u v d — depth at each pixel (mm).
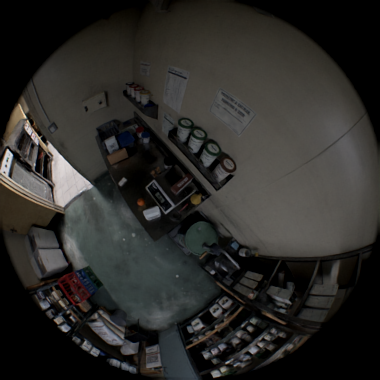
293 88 149
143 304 1045
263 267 862
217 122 491
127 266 1270
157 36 216
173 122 730
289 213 429
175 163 1054
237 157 533
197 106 507
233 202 762
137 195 870
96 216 1400
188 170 959
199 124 584
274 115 274
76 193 1386
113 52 280
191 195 991
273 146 352
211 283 1456
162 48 299
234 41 133
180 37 199
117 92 728
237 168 575
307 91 115
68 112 450
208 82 363
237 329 478
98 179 1561
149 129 1052
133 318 835
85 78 328
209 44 193
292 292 276
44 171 1029
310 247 346
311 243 337
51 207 841
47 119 265
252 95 284
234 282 751
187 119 576
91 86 449
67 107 402
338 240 159
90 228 1294
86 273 846
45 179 905
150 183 875
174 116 689
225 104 390
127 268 1256
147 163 996
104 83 528
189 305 1207
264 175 462
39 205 548
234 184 661
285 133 281
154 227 815
